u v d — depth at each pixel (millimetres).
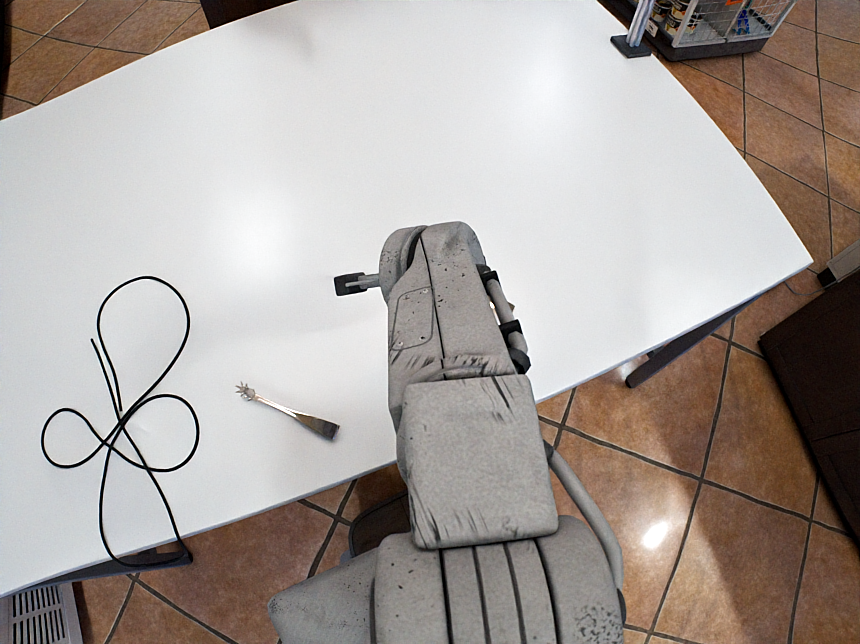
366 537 841
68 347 561
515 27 788
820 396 1082
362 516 976
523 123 692
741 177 669
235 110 709
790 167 1649
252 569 1132
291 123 693
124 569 811
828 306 976
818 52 1983
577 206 637
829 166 1667
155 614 1068
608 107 712
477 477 148
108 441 516
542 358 559
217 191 648
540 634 112
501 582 123
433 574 127
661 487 1209
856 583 1078
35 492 487
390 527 849
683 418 1278
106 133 706
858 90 1874
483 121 692
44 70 1904
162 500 494
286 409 508
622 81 739
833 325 980
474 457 151
